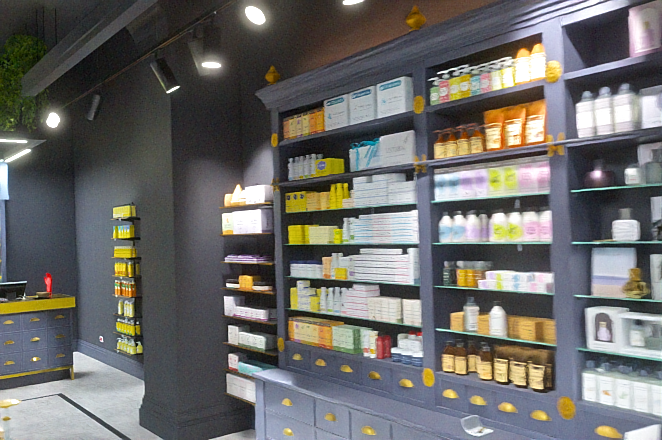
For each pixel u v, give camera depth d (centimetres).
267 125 561.5
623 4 271.5
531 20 306.5
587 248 302.4
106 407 676.3
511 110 324.4
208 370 565.4
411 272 379.3
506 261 357.2
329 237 445.0
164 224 565.5
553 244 299.0
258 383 472.1
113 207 880.7
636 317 272.2
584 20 288.0
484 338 370.1
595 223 307.9
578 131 292.0
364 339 413.8
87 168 970.8
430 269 361.7
